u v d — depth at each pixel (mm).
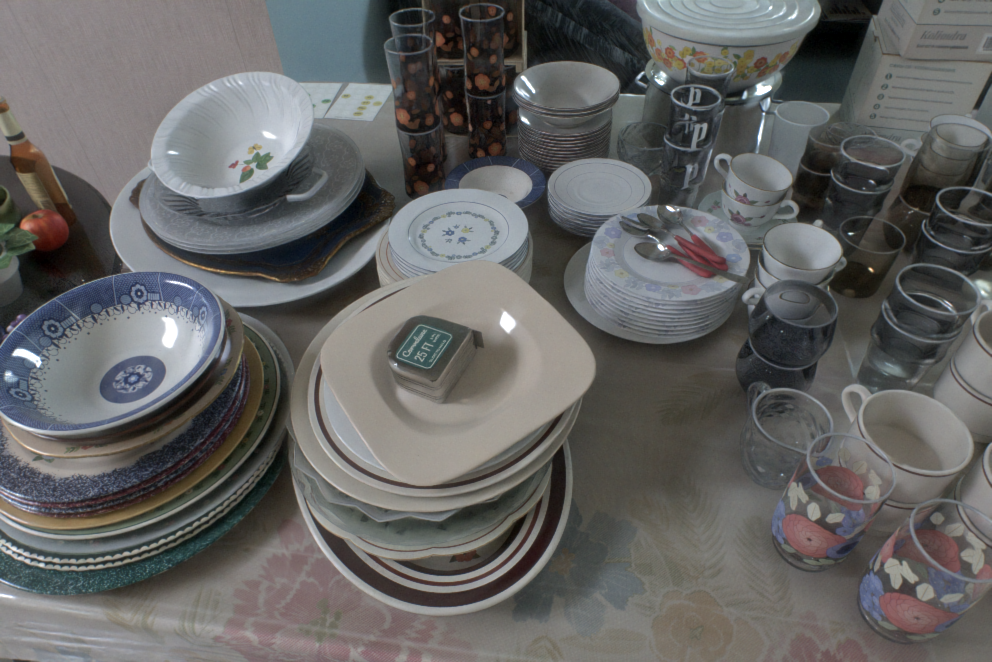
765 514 698
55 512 636
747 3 1079
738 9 1063
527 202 1028
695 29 1012
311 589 655
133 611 644
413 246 886
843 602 632
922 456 656
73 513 642
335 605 643
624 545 678
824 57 3205
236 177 1030
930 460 652
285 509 717
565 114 1041
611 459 750
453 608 598
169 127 1009
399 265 880
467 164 1110
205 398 670
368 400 672
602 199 1021
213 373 725
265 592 654
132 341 748
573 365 672
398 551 635
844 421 778
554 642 614
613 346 871
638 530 689
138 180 1094
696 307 823
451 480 621
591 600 640
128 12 1491
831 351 855
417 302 752
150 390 705
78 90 1654
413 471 611
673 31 1021
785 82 3034
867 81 1125
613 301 865
